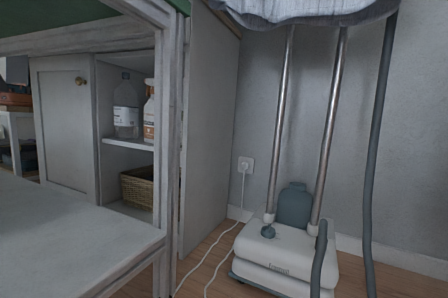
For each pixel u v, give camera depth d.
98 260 0.396
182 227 0.725
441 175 0.716
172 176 0.516
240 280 0.632
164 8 0.406
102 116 0.851
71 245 0.433
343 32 0.563
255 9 0.477
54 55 0.884
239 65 0.963
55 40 0.599
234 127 1.015
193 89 0.662
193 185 0.744
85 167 0.884
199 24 0.643
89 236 0.468
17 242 0.430
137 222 0.541
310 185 0.902
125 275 0.416
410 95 0.722
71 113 0.888
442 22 0.665
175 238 0.551
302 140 0.891
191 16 0.603
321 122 0.851
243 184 1.008
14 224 0.492
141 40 0.511
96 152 0.860
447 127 0.693
